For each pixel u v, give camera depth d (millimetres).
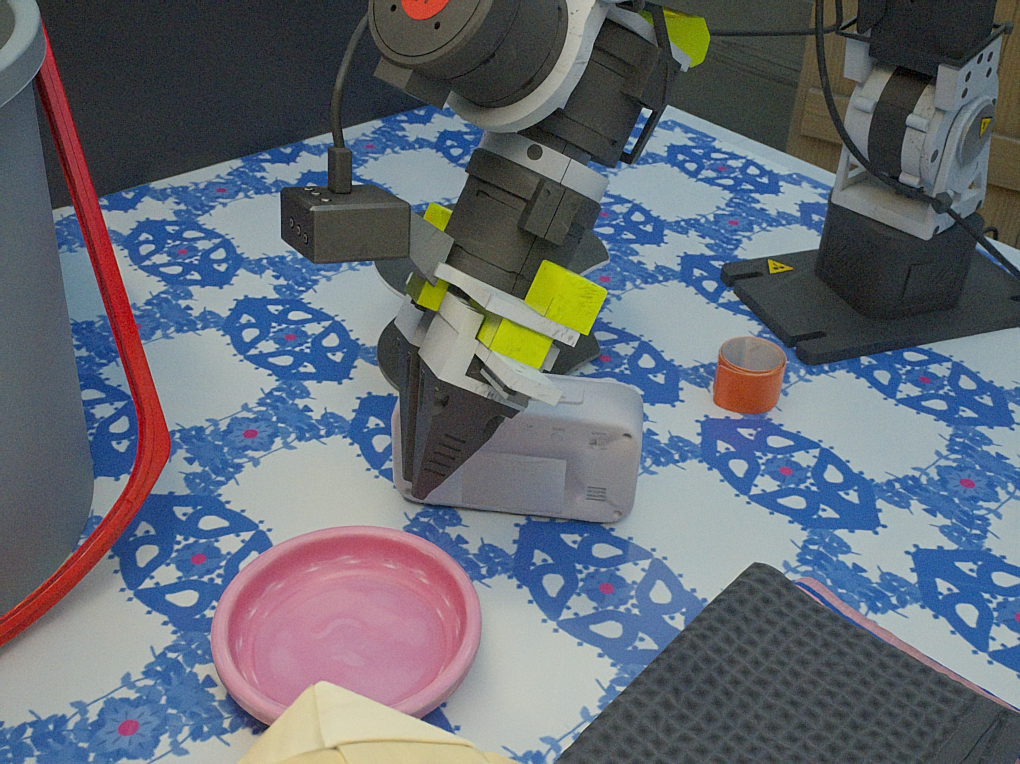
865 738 497
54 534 564
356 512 623
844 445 690
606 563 598
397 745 263
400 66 411
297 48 983
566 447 592
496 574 588
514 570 591
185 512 618
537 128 476
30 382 514
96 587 570
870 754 490
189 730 502
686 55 490
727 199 966
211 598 567
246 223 895
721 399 713
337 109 450
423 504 631
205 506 622
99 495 626
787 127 2916
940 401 733
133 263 837
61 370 548
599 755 483
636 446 586
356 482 644
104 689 518
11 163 469
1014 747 501
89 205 562
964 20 651
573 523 623
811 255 867
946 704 514
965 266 790
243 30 941
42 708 508
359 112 1060
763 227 925
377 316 790
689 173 1006
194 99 939
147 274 824
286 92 996
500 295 449
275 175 969
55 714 506
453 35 397
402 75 411
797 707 509
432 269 474
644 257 876
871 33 704
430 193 952
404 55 409
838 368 759
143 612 557
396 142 1036
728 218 936
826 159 2484
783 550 612
